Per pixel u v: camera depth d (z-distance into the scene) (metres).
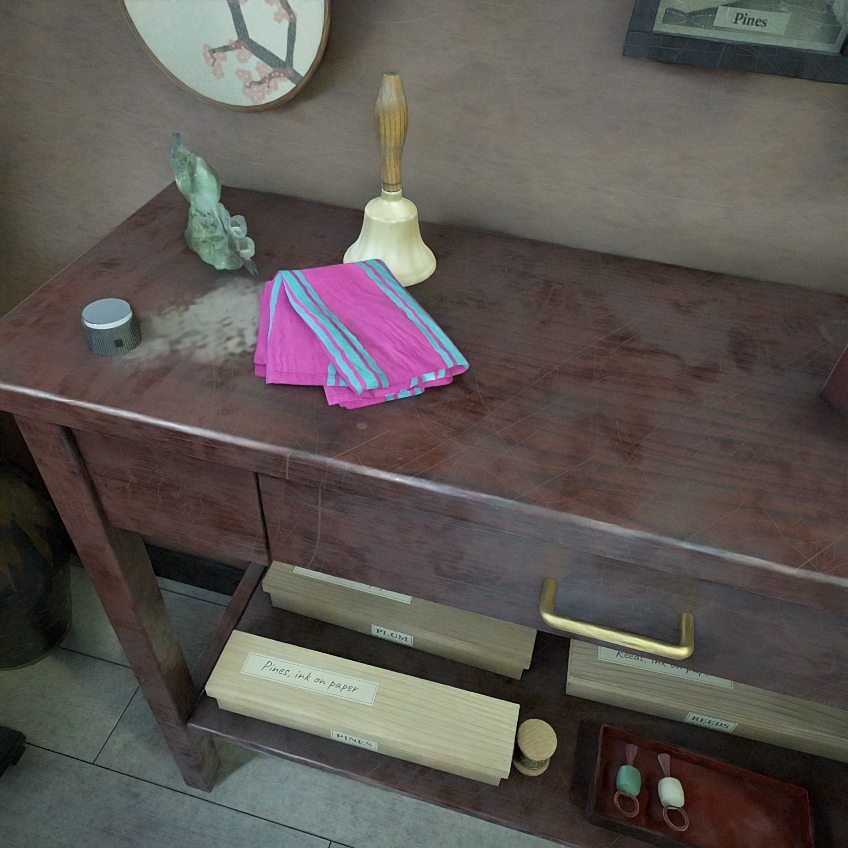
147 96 0.692
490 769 0.813
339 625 0.999
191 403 0.485
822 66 0.488
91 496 0.590
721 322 0.591
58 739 1.091
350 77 0.629
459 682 0.949
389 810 1.042
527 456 0.464
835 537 0.428
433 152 0.654
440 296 0.598
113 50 0.670
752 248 0.635
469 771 0.846
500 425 0.485
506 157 0.639
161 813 1.024
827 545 0.423
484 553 0.508
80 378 0.497
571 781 0.864
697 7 0.490
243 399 0.490
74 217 0.816
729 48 0.495
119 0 0.585
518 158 0.637
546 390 0.515
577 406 0.503
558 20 0.557
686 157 0.599
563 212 0.659
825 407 0.517
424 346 0.516
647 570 0.474
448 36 0.586
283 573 0.983
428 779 0.857
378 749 0.869
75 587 1.287
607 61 0.567
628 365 0.541
